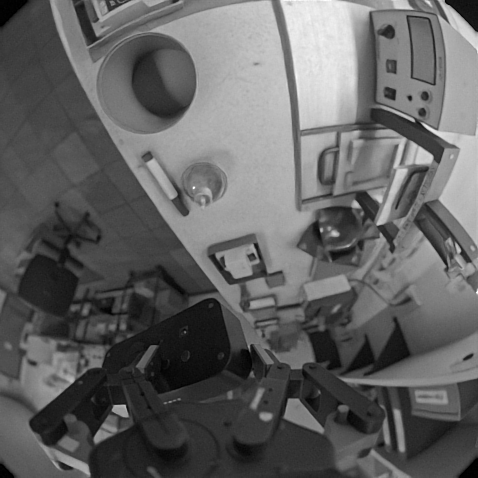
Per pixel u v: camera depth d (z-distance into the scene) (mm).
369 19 86
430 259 415
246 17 118
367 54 132
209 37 137
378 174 278
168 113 206
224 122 227
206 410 58
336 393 61
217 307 144
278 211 368
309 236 401
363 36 112
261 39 142
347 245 342
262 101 207
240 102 207
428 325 423
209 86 187
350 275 630
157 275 1878
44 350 2163
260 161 280
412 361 396
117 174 1103
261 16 117
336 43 130
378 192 325
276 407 53
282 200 346
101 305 2183
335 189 304
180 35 130
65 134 787
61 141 812
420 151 254
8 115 468
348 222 349
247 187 317
